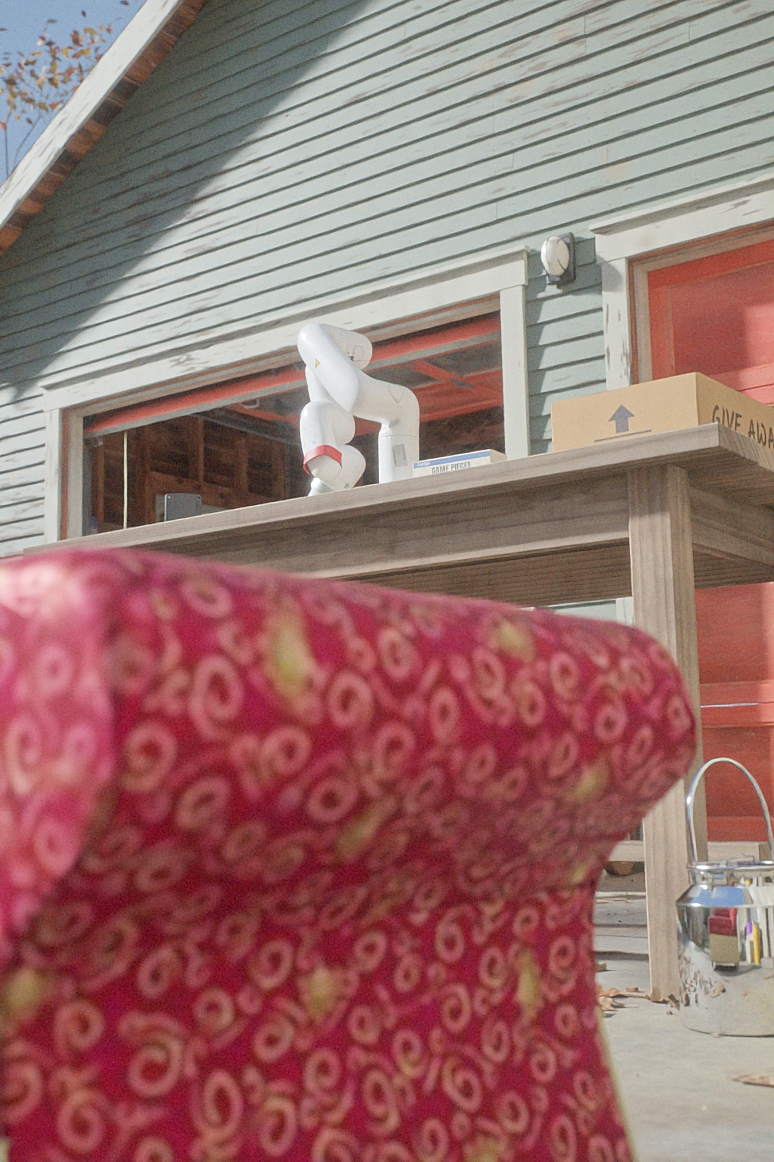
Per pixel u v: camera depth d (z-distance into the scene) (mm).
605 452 2025
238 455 8889
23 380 6894
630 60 4971
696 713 2004
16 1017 614
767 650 4576
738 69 4712
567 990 902
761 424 2268
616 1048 1613
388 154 5619
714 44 4781
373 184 5648
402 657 693
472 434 9897
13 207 6683
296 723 633
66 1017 632
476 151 5349
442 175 5443
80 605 591
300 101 5936
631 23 4992
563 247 4982
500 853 820
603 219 4979
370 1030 769
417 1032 795
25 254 6988
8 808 606
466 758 722
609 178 4976
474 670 731
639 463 2011
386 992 782
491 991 847
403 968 795
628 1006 1906
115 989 651
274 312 5913
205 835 613
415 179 5512
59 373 6738
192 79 6374
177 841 603
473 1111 806
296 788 639
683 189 4802
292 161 5929
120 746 564
